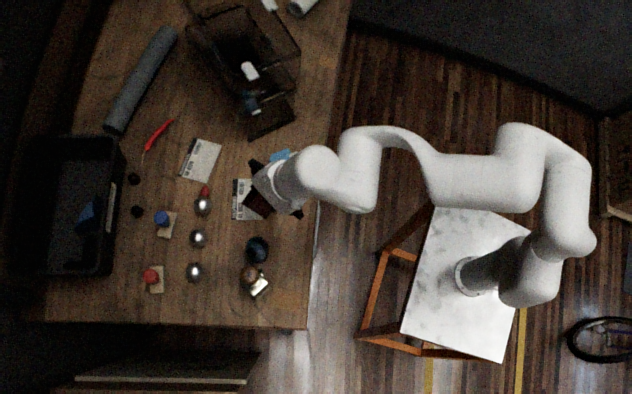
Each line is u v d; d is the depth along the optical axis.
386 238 1.822
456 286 1.125
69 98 0.566
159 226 0.708
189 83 0.686
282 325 0.870
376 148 0.550
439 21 1.538
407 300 1.079
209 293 0.791
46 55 0.455
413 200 1.851
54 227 0.609
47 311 0.631
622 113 2.169
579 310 2.360
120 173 0.639
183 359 1.263
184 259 0.756
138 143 0.665
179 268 0.754
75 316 0.663
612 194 2.246
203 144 0.729
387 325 1.224
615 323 2.260
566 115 2.174
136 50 0.610
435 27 1.583
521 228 1.194
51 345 0.751
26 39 0.392
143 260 0.716
